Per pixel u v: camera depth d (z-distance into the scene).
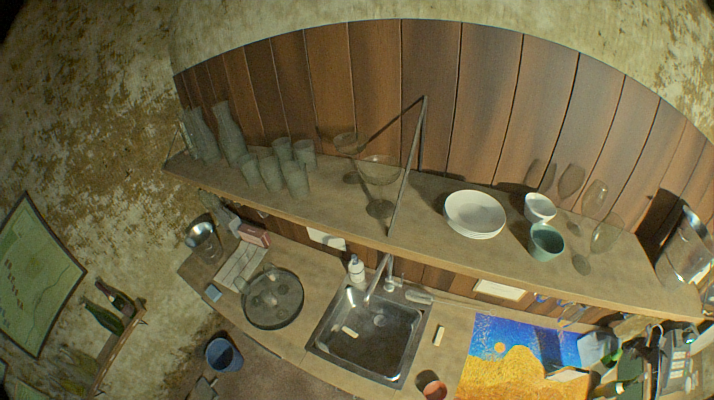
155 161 0.930
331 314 0.994
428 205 0.565
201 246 1.083
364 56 0.508
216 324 1.579
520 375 0.677
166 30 0.623
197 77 0.772
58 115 0.292
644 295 0.265
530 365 0.697
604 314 0.660
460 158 0.594
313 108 0.681
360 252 1.118
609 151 0.355
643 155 0.288
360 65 0.530
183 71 0.777
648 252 0.345
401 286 1.006
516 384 0.653
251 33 0.574
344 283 1.112
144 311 0.844
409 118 0.583
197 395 1.235
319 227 0.550
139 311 0.811
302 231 1.227
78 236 0.526
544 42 0.302
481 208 0.515
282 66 0.611
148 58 0.645
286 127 0.781
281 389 1.395
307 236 1.239
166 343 1.091
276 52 0.581
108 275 0.709
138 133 0.779
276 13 0.501
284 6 0.478
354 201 0.592
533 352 0.737
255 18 0.529
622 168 0.351
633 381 0.281
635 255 0.355
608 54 0.231
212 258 1.182
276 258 1.244
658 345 0.260
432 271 0.981
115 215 0.746
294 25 0.518
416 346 0.857
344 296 1.085
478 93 0.458
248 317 0.972
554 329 0.787
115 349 0.611
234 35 0.595
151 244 0.995
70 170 0.443
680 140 0.173
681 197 0.229
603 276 0.345
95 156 0.570
